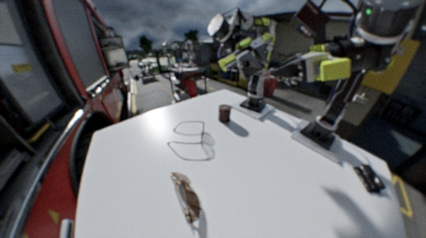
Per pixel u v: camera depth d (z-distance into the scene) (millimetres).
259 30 429
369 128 1716
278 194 251
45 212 170
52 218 182
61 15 470
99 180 258
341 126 1343
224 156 367
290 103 2727
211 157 363
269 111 621
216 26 265
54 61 470
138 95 3238
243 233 185
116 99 1777
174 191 263
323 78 106
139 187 262
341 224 160
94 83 1042
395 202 145
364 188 212
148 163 332
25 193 139
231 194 260
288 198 239
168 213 216
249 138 442
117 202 218
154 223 194
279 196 246
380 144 1270
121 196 233
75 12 694
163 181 285
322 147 361
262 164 336
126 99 3420
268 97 3041
